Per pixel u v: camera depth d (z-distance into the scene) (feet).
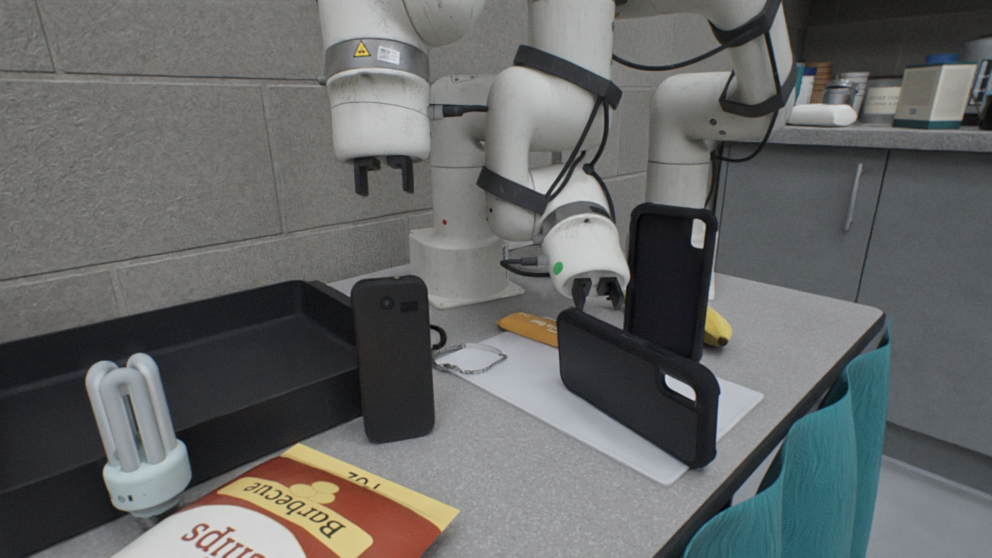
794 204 5.004
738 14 1.644
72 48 1.860
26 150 1.837
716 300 2.359
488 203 1.814
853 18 5.963
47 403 1.567
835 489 1.619
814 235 4.946
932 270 4.396
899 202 4.444
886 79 5.088
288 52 2.346
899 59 5.768
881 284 4.667
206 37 2.122
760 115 1.966
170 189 2.152
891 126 4.844
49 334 1.662
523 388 1.635
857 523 2.156
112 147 1.995
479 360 1.812
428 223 3.083
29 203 1.872
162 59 2.040
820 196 4.838
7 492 0.999
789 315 2.193
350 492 1.049
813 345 1.929
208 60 2.144
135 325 1.806
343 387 1.431
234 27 2.182
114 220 2.048
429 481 1.252
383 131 1.284
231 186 2.306
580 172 1.826
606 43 1.657
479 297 2.339
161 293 2.213
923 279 4.452
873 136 4.354
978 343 4.302
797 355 1.855
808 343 1.944
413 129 1.307
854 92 5.177
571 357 1.540
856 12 5.933
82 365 1.728
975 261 4.197
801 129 4.703
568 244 1.647
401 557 0.931
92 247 2.021
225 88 2.207
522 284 2.575
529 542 1.080
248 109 2.285
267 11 2.253
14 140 1.812
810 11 6.227
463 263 2.274
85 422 1.473
